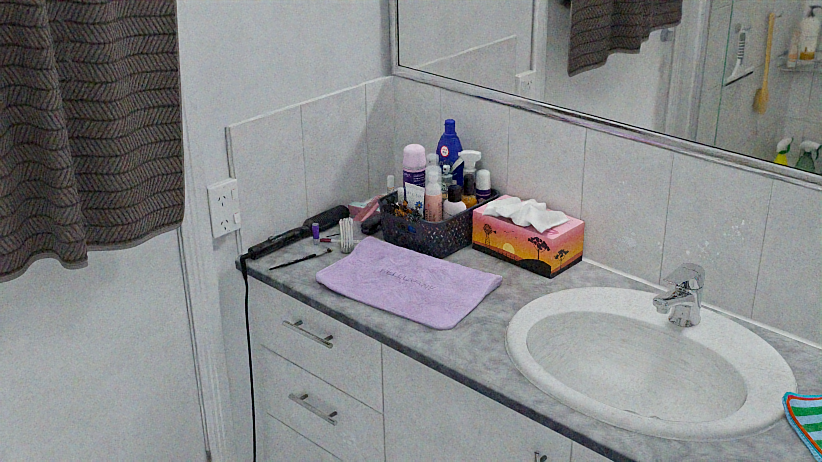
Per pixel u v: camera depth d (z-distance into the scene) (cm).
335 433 218.6
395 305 195.8
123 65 175.5
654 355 189.8
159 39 180.1
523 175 219.2
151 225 190.8
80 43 168.0
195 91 196.0
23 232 171.9
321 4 215.5
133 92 180.0
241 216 215.5
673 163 191.5
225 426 229.7
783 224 179.7
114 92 173.2
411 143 240.8
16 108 165.5
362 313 195.6
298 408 226.0
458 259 215.9
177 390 217.9
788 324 185.8
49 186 169.2
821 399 166.5
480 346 184.3
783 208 178.6
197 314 214.2
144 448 215.9
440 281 204.1
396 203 220.4
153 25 178.5
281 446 237.3
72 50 168.4
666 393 187.1
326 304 200.3
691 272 182.2
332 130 228.1
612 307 193.5
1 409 186.9
